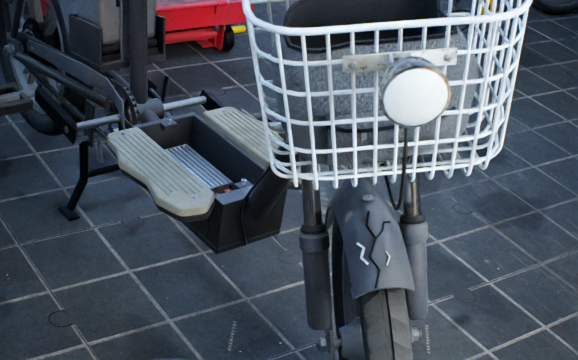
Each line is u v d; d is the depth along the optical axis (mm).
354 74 992
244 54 2874
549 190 2390
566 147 2627
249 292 1852
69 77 1968
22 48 2119
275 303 1833
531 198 2340
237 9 2785
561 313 1929
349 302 1568
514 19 980
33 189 2061
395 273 1231
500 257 2085
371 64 981
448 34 971
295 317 1804
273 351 1709
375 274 1229
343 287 1568
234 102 2576
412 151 1085
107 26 1793
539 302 1954
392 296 1251
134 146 1671
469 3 3628
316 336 1763
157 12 2620
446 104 928
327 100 1059
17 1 2007
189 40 2786
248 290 1857
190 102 1924
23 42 2110
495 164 2473
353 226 1296
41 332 1660
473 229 2173
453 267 2026
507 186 2377
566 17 3670
